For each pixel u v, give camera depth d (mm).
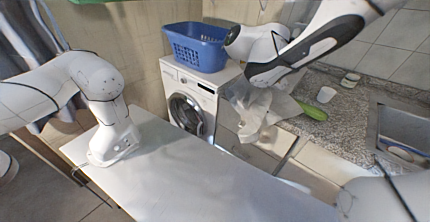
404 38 703
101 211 1133
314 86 832
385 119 743
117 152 623
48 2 676
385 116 738
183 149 670
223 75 995
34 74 374
